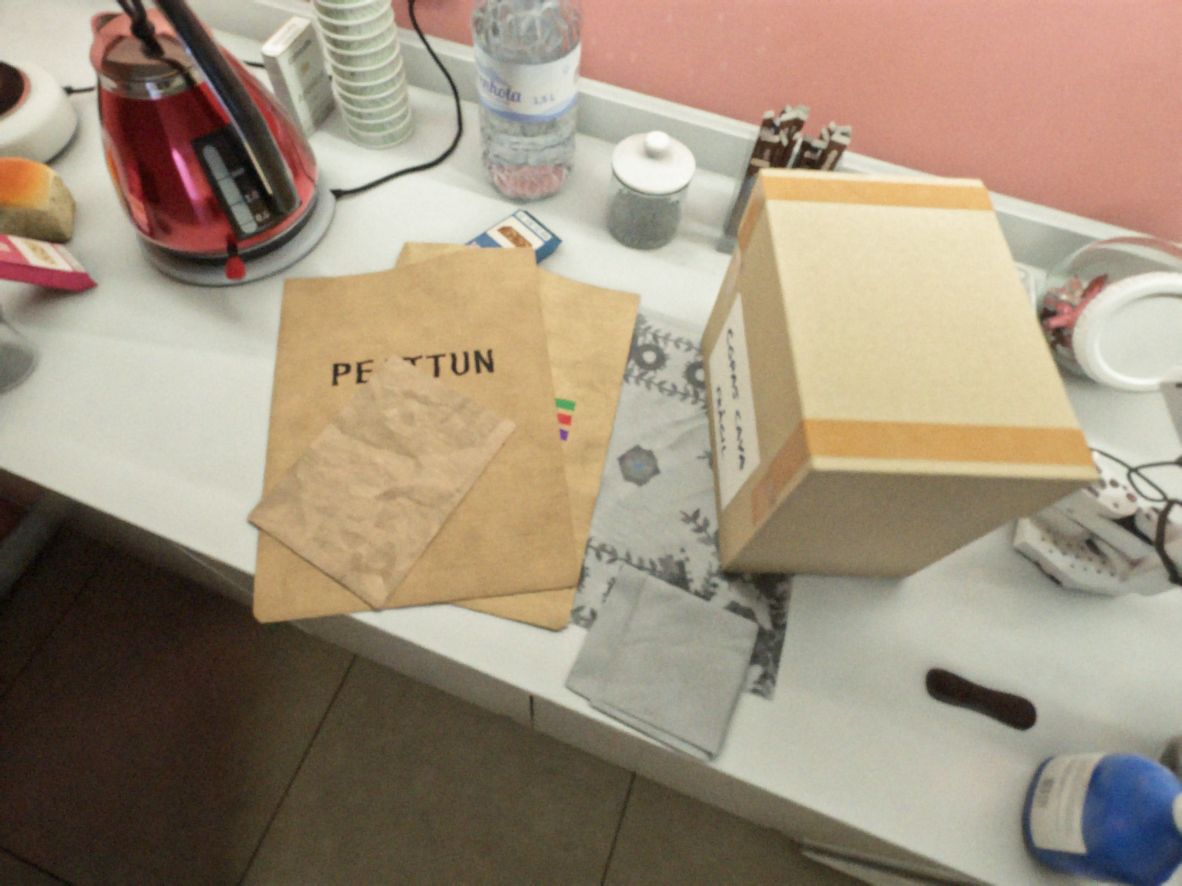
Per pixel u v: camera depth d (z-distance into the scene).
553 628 0.521
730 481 0.531
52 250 0.650
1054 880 0.455
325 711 1.288
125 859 1.162
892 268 0.435
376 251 0.702
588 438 0.602
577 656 0.514
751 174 0.626
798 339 0.405
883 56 0.620
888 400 0.386
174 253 0.648
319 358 0.634
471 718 1.293
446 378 0.626
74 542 1.427
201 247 0.628
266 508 0.557
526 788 1.239
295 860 1.171
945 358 0.402
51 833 1.176
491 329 0.646
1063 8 0.541
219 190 0.594
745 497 0.490
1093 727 0.503
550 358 0.643
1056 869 0.449
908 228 0.454
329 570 0.534
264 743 1.257
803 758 0.485
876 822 0.468
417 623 0.521
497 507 0.567
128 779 1.220
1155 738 0.501
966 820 0.470
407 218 0.726
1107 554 0.544
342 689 1.309
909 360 0.400
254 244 0.646
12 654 1.315
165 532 0.548
